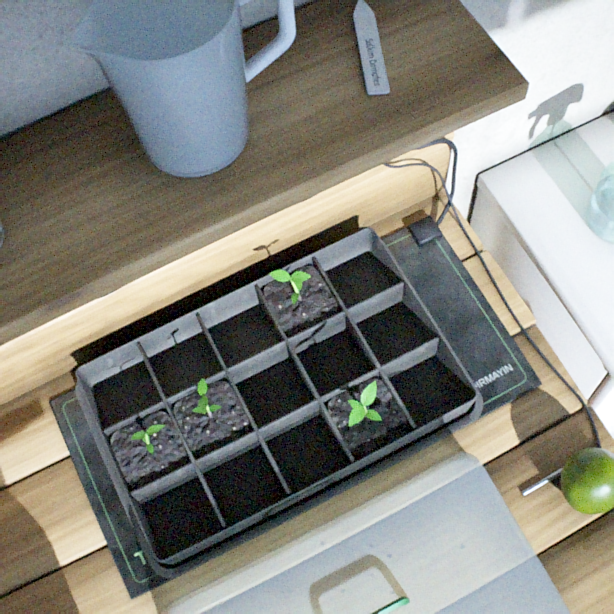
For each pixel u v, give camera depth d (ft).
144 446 2.966
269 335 3.283
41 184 2.130
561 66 3.319
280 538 2.985
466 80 2.202
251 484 3.039
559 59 3.266
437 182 3.467
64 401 3.231
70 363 3.243
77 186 2.120
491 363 3.212
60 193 2.114
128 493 2.881
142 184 2.111
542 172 3.715
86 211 2.087
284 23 1.959
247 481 3.044
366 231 3.278
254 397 3.179
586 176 3.697
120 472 2.932
